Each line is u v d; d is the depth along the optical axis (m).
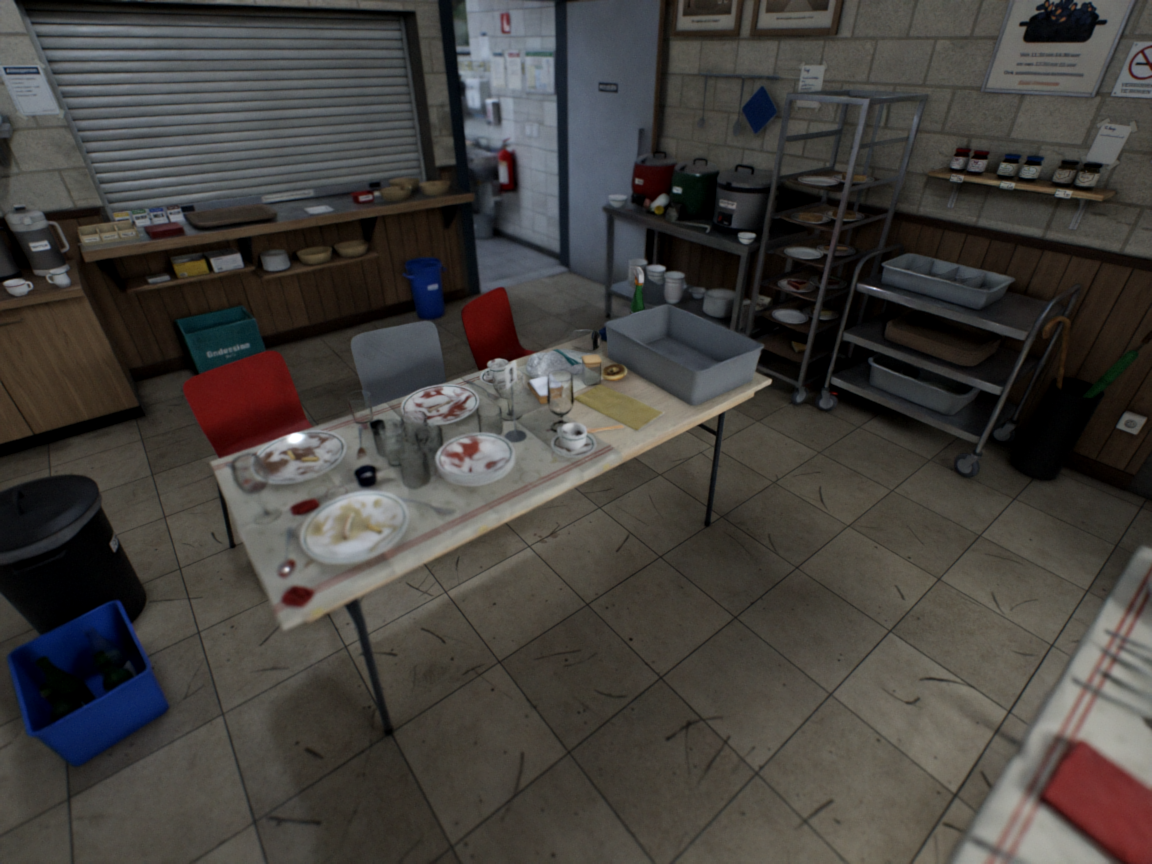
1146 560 1.448
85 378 3.059
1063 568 2.405
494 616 2.194
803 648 2.082
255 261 3.845
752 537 2.554
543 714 1.873
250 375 2.258
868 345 3.059
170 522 2.620
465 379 2.221
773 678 1.982
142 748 1.779
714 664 2.027
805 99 2.786
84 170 3.145
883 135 3.131
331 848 1.559
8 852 1.549
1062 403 2.696
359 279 4.330
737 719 1.861
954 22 2.728
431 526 1.542
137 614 2.179
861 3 2.999
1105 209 2.543
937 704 1.906
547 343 4.207
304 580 1.386
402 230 4.375
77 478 2.032
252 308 3.956
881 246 3.269
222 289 3.793
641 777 1.713
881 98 2.622
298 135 3.892
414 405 2.038
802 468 2.970
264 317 4.028
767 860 1.539
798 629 2.150
